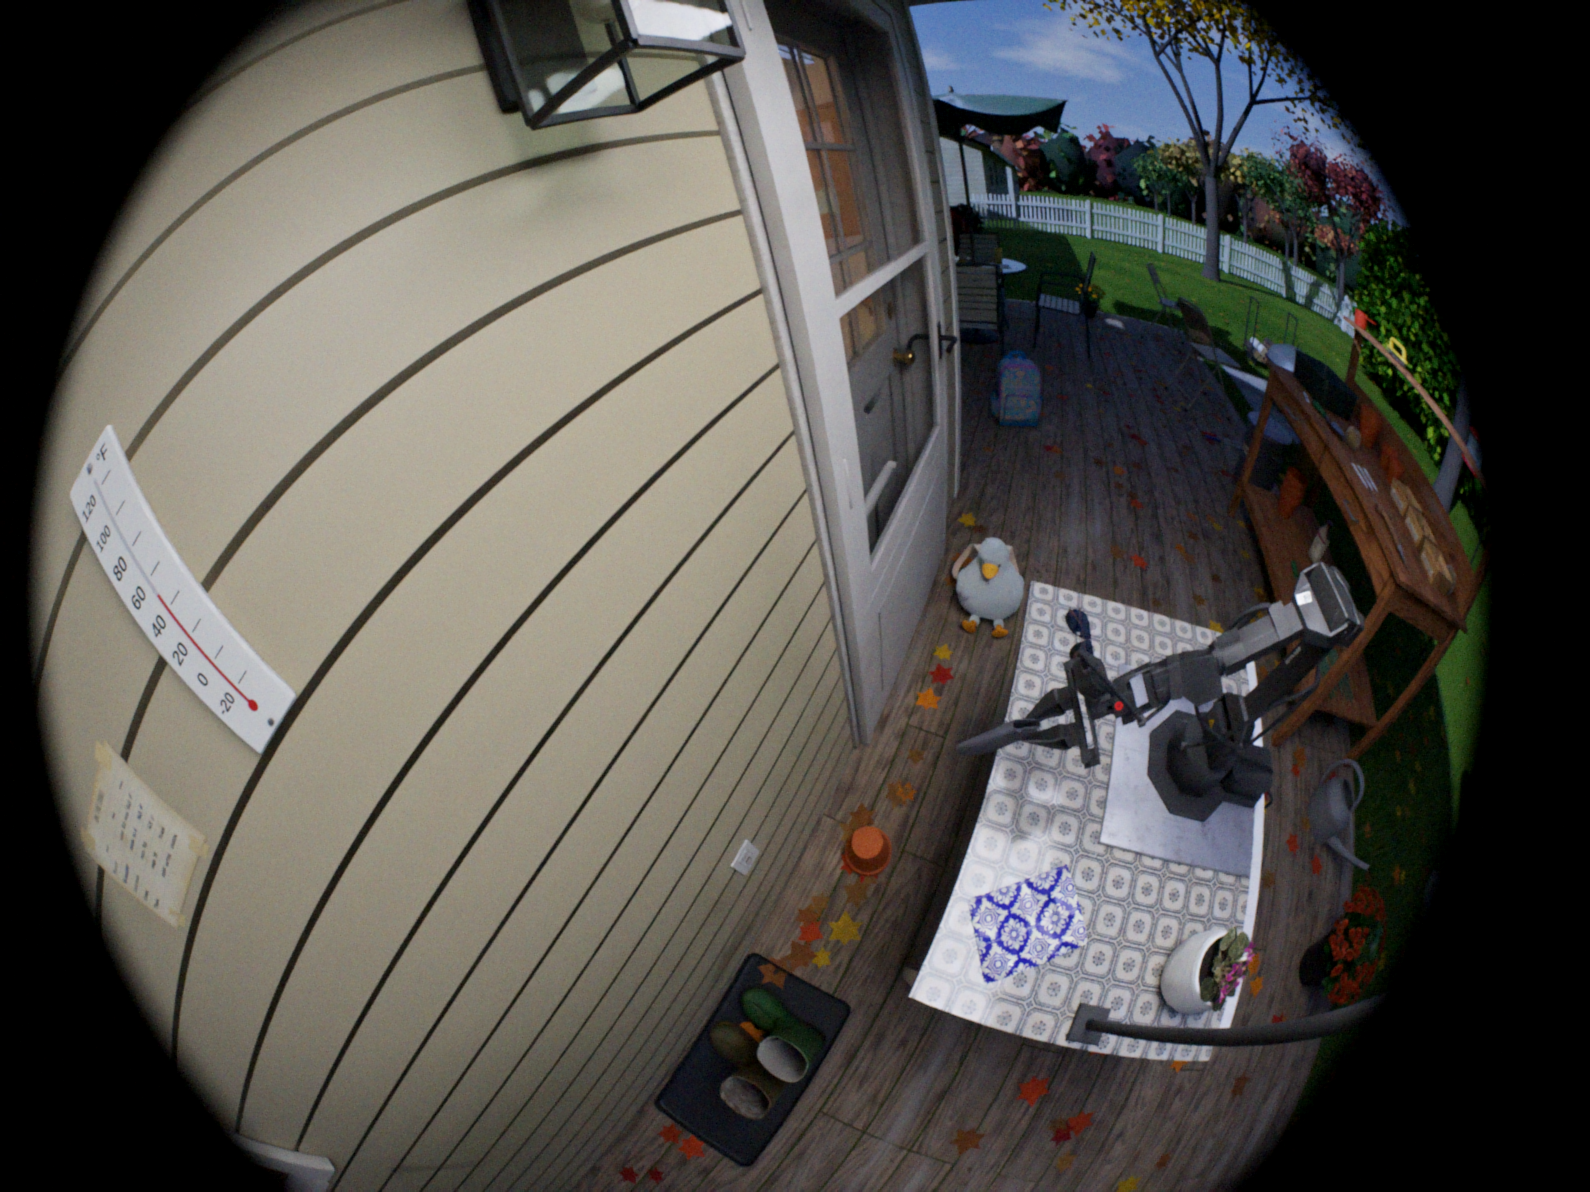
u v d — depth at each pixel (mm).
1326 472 647
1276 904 526
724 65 211
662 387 462
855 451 838
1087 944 438
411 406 251
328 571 220
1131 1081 464
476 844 362
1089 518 1878
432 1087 267
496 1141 344
